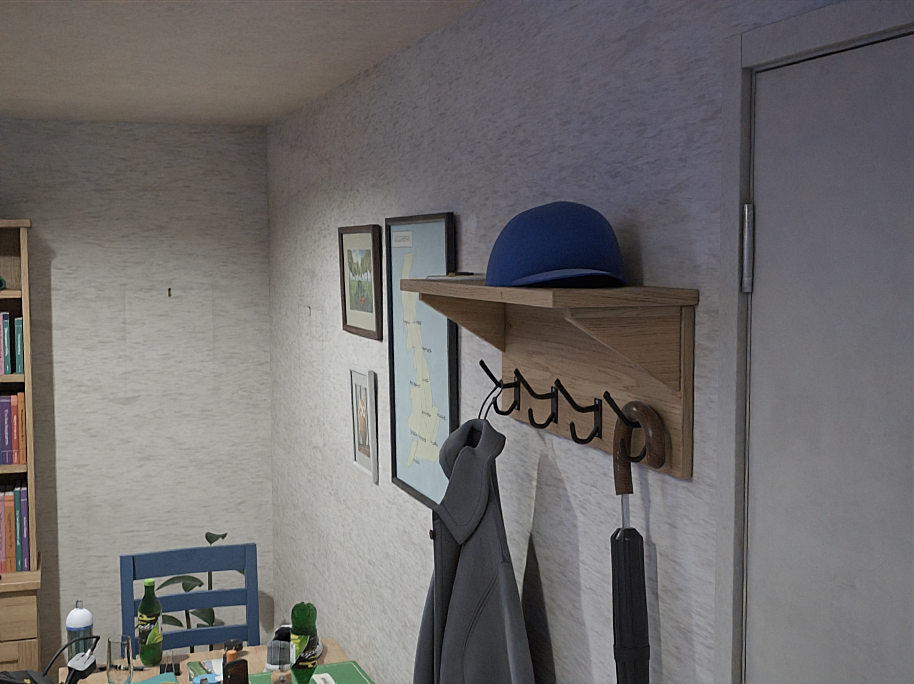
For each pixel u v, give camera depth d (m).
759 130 1.323
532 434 1.975
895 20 1.086
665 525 1.552
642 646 1.550
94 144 4.085
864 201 1.156
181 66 2.875
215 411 4.287
